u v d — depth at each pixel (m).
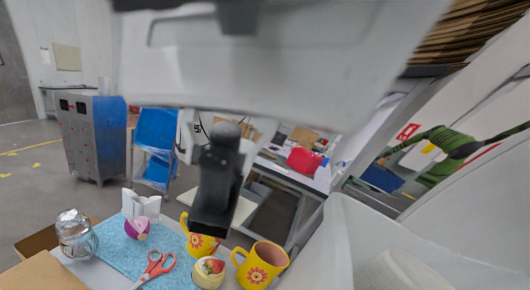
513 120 2.857
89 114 1.590
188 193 0.803
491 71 2.743
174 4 0.066
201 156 0.154
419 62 0.706
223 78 0.113
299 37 0.088
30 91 3.837
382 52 0.080
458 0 0.640
